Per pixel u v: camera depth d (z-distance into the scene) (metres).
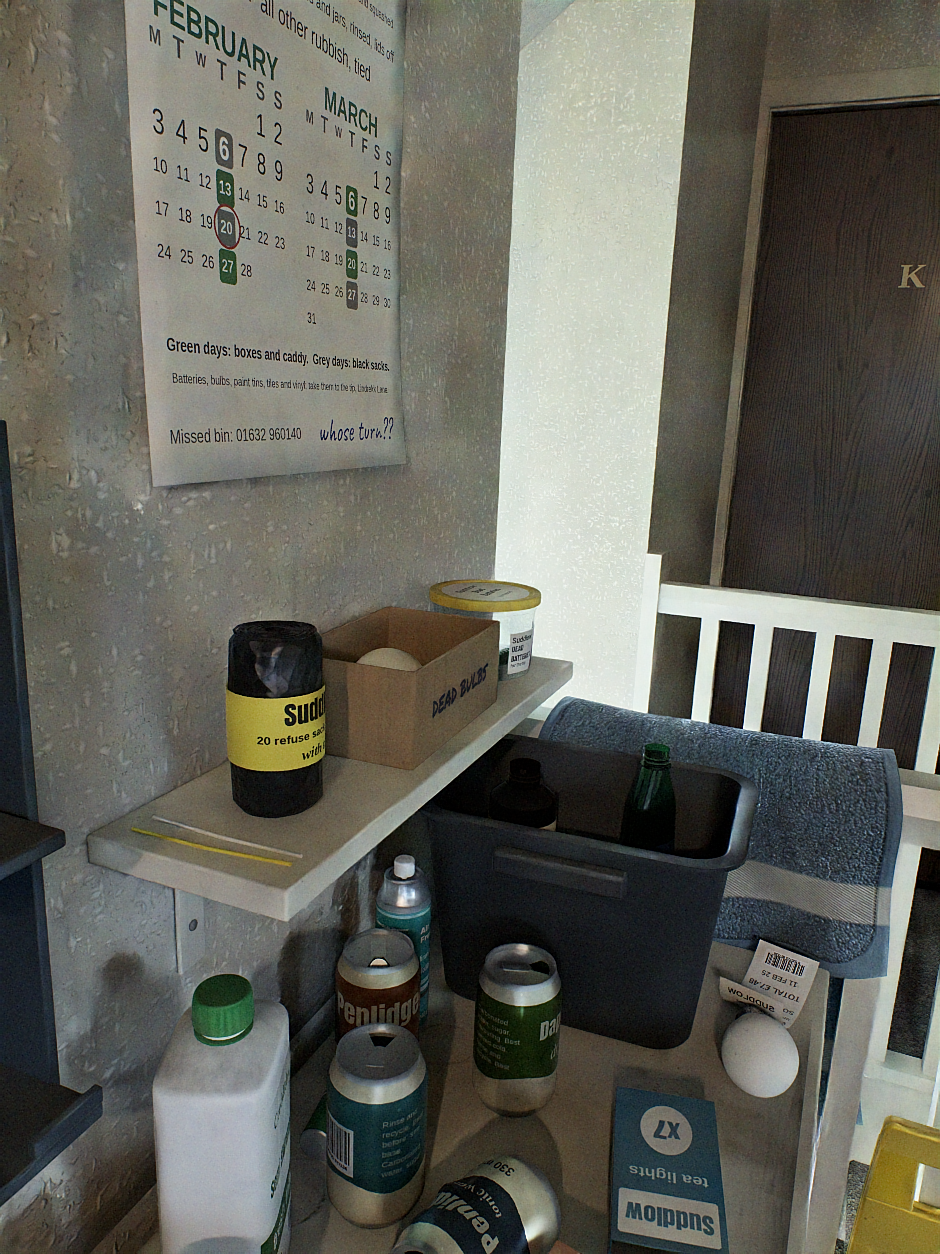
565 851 0.740
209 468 0.562
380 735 0.622
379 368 0.739
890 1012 1.803
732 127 2.015
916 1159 0.919
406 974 0.689
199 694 0.592
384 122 0.702
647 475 1.754
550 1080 0.694
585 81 1.651
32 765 0.396
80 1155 0.547
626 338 1.716
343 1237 0.590
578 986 0.777
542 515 1.853
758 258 2.443
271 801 0.535
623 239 1.681
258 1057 0.503
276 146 0.588
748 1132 0.690
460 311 0.873
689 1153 0.617
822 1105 1.021
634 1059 0.762
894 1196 0.931
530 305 1.774
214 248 0.546
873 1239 0.944
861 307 2.364
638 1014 0.764
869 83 2.210
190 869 0.488
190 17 0.505
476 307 0.905
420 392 0.820
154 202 0.499
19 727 0.388
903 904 1.750
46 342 0.449
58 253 0.449
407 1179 0.590
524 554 1.886
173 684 0.568
